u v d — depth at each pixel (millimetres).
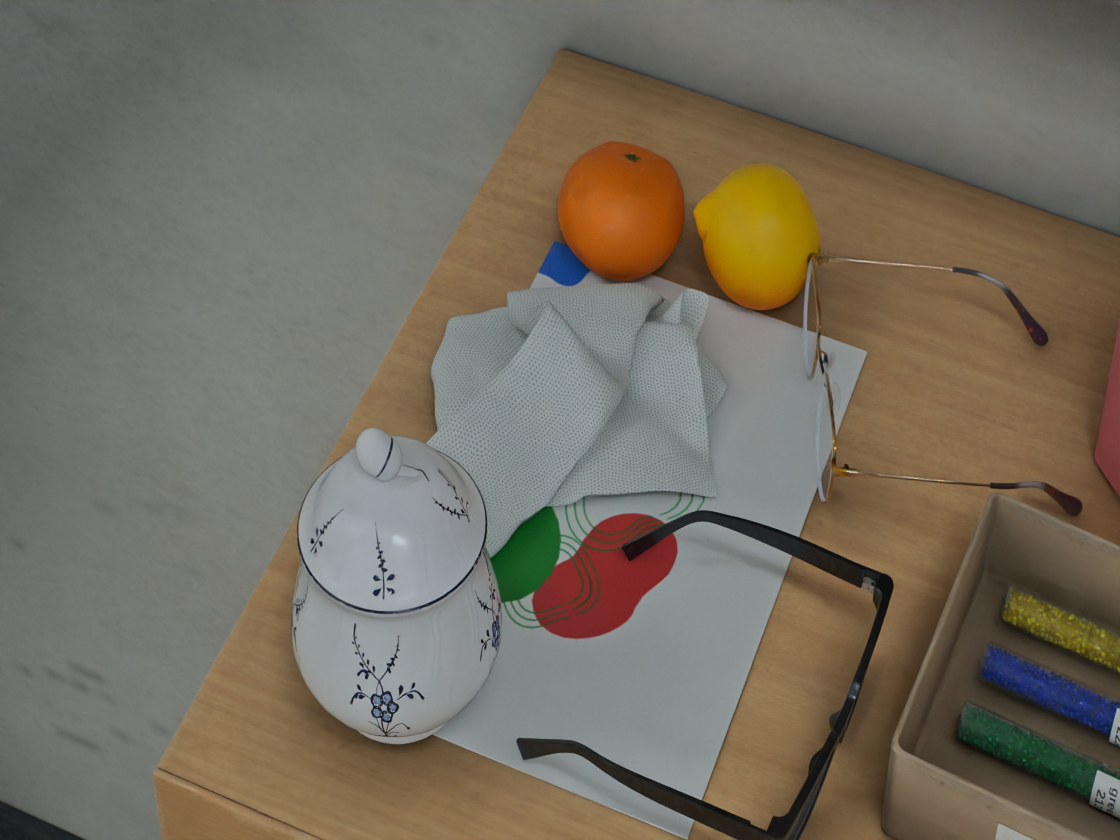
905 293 1223
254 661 1044
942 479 1142
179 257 1554
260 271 1533
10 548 1810
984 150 1270
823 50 1272
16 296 1638
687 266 1225
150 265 1569
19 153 1555
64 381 1671
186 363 1611
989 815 971
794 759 1030
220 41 1431
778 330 1197
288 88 1433
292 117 1445
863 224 1255
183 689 1827
